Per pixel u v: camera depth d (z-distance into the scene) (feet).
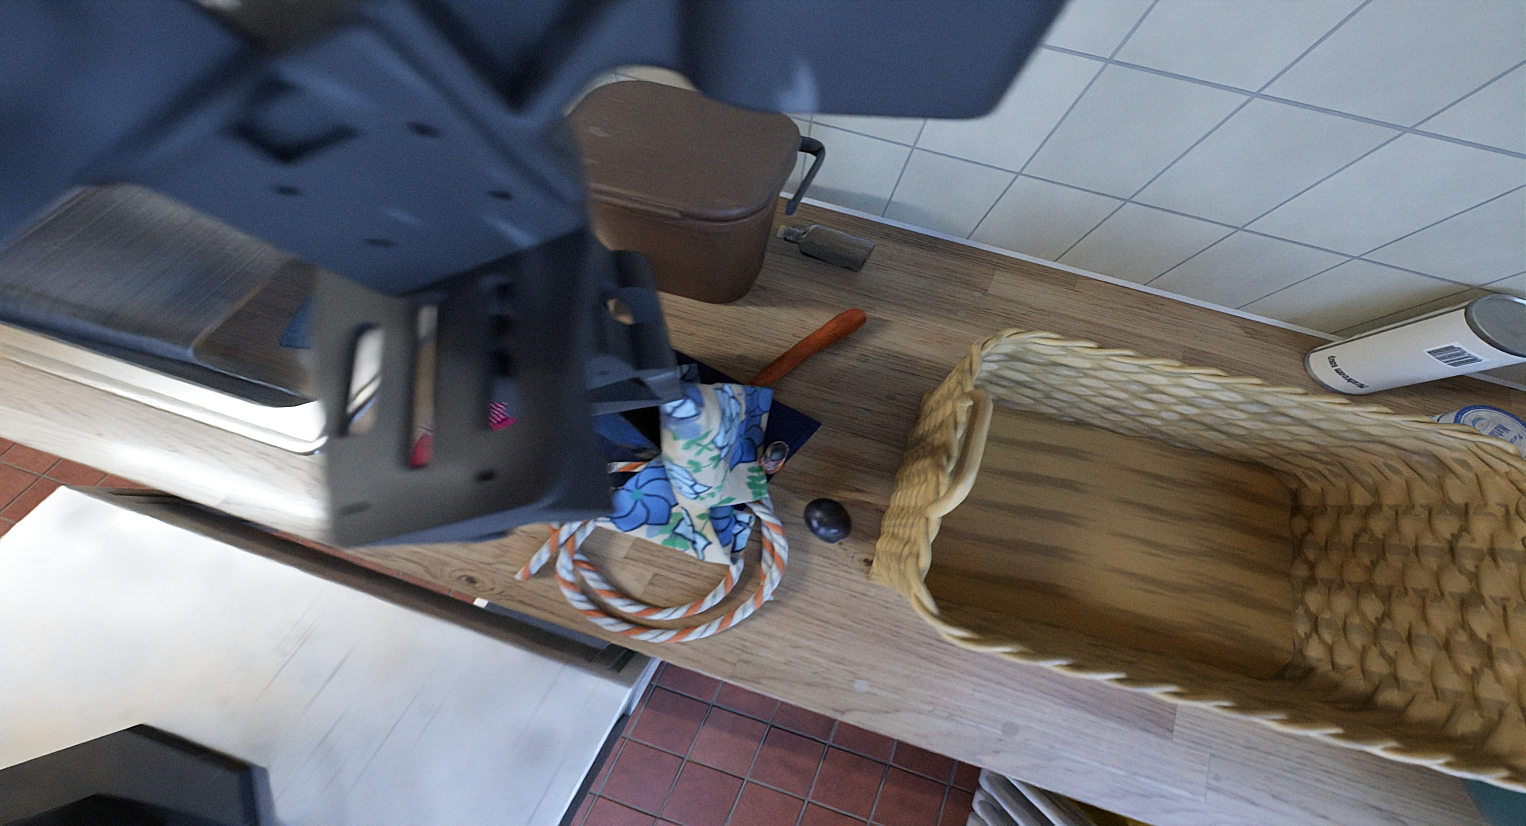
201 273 1.856
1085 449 1.323
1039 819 2.721
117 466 1.208
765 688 1.088
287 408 1.278
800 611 1.152
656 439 1.141
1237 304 1.505
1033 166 1.252
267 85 0.179
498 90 0.181
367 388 1.303
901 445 1.324
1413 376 1.283
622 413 0.798
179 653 0.972
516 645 1.008
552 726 0.954
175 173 0.182
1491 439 0.944
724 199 0.953
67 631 0.978
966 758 1.055
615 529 1.155
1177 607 1.176
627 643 1.110
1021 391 1.250
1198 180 1.155
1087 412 1.288
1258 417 1.092
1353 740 0.737
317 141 0.188
